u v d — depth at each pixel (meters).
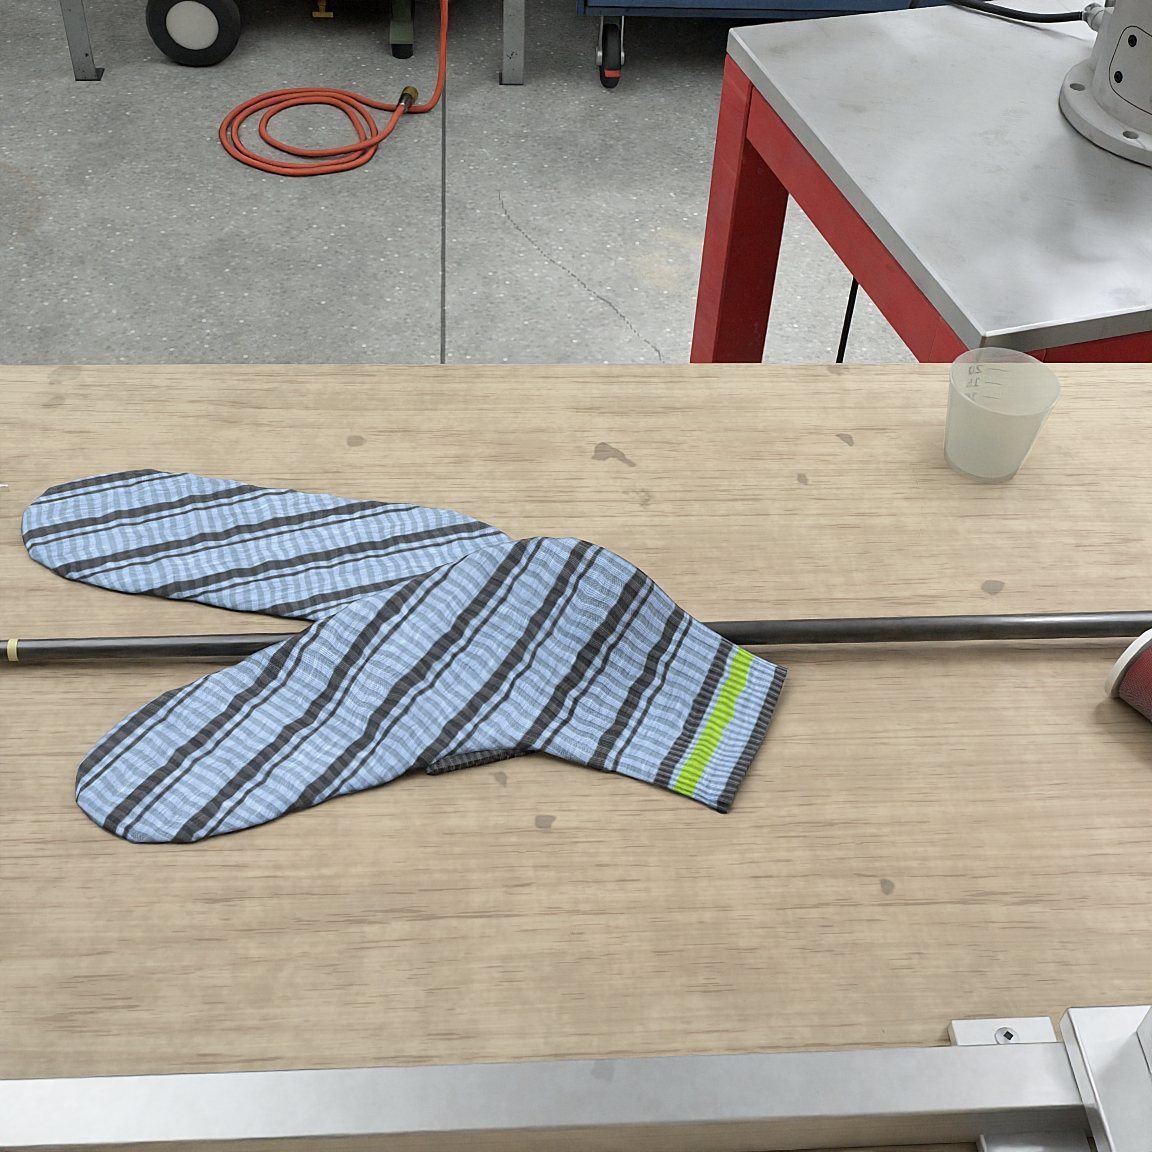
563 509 0.597
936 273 0.737
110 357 1.939
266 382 0.645
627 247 2.170
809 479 0.616
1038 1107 0.409
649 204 2.253
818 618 0.562
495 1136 0.400
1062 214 0.781
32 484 0.594
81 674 0.527
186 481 0.593
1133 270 0.747
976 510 0.608
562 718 0.511
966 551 0.591
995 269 0.742
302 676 0.521
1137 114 0.822
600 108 2.451
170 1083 0.403
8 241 2.112
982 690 0.540
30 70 2.457
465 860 0.480
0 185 2.212
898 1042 0.443
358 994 0.446
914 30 0.923
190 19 2.426
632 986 0.452
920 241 0.756
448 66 2.528
